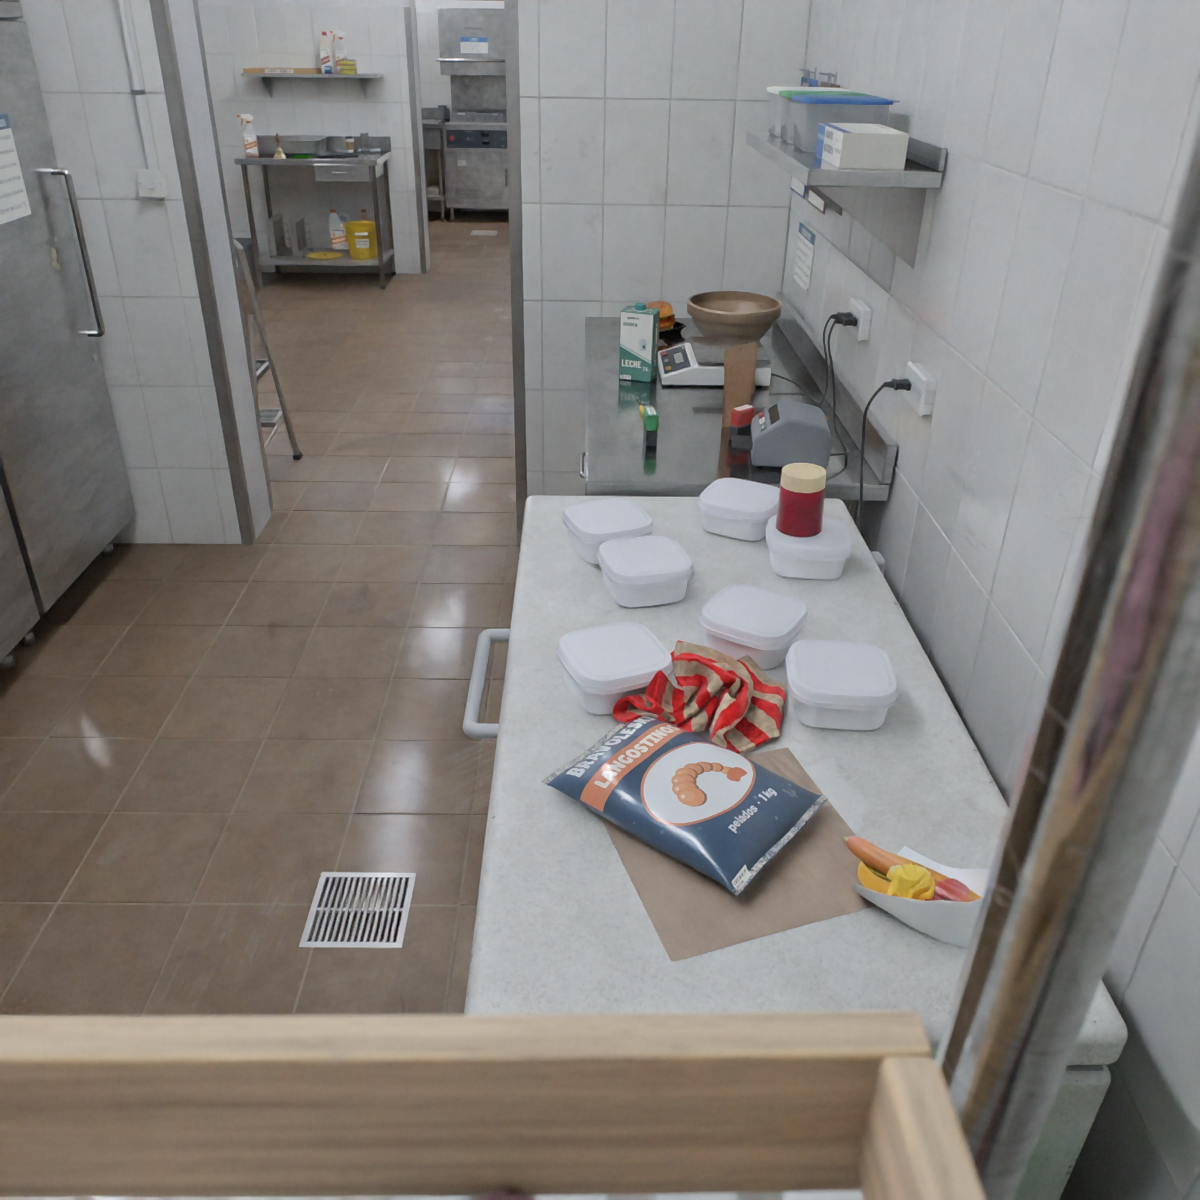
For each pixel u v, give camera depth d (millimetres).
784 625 1516
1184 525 156
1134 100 1209
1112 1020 994
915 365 1961
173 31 3004
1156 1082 1146
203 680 3016
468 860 2383
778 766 1332
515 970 1039
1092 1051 993
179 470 3653
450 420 5027
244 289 7439
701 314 2951
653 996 1014
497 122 9658
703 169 3166
